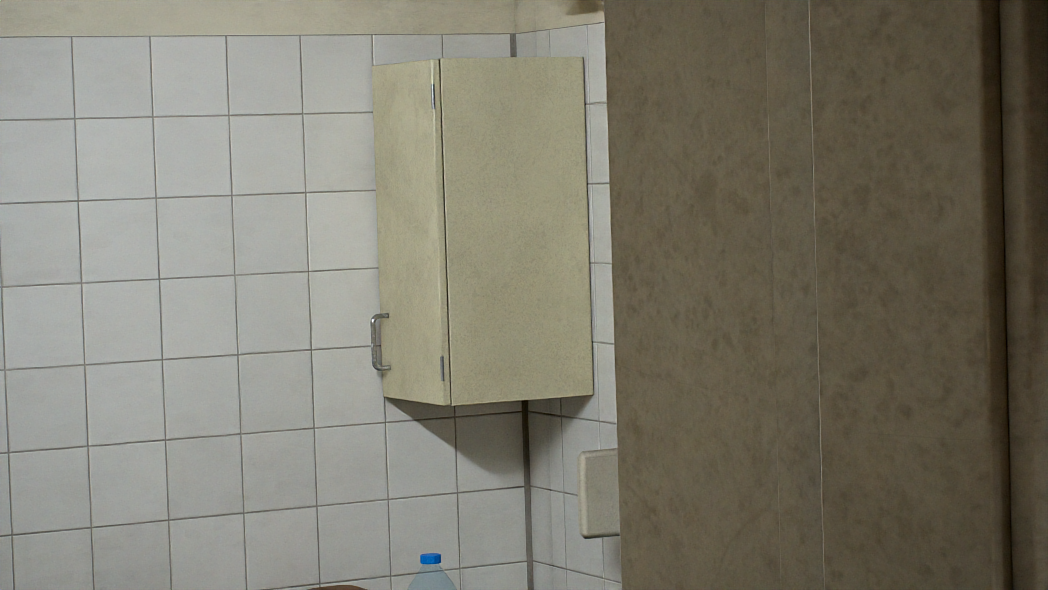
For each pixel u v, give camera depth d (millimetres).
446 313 4893
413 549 5184
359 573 5132
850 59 794
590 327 5032
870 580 799
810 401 887
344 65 5086
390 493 5158
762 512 938
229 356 4996
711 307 961
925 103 762
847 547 809
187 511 4965
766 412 932
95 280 4870
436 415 5199
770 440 931
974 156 743
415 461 5180
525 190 4960
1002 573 748
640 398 1010
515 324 4958
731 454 954
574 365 5019
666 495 996
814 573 890
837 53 800
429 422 5192
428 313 4930
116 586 4905
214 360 4981
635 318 1010
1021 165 735
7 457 4803
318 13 5058
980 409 747
